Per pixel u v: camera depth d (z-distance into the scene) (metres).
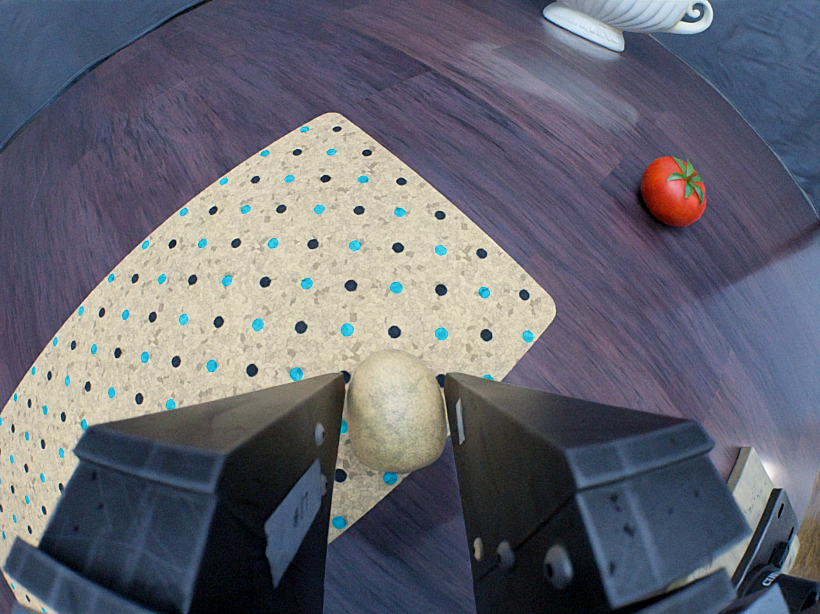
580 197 0.204
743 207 0.244
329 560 0.122
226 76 0.220
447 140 0.207
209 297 0.154
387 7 0.282
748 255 0.219
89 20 0.180
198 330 0.148
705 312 0.188
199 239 0.164
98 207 0.168
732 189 0.251
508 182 0.200
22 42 0.120
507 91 0.237
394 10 0.280
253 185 0.179
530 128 0.223
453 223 0.182
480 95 0.230
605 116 0.246
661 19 0.234
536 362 0.163
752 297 0.202
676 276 0.194
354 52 0.239
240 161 0.188
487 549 0.057
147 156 0.185
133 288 0.150
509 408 0.057
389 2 0.289
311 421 0.070
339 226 0.174
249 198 0.175
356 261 0.168
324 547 0.069
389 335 0.158
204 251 0.162
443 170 0.198
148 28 0.258
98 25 0.196
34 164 0.177
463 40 0.264
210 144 0.191
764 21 0.204
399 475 0.137
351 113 0.209
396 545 0.128
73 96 0.214
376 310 0.161
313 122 0.200
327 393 0.089
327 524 0.076
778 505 0.119
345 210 0.178
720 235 0.219
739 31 0.258
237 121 0.200
